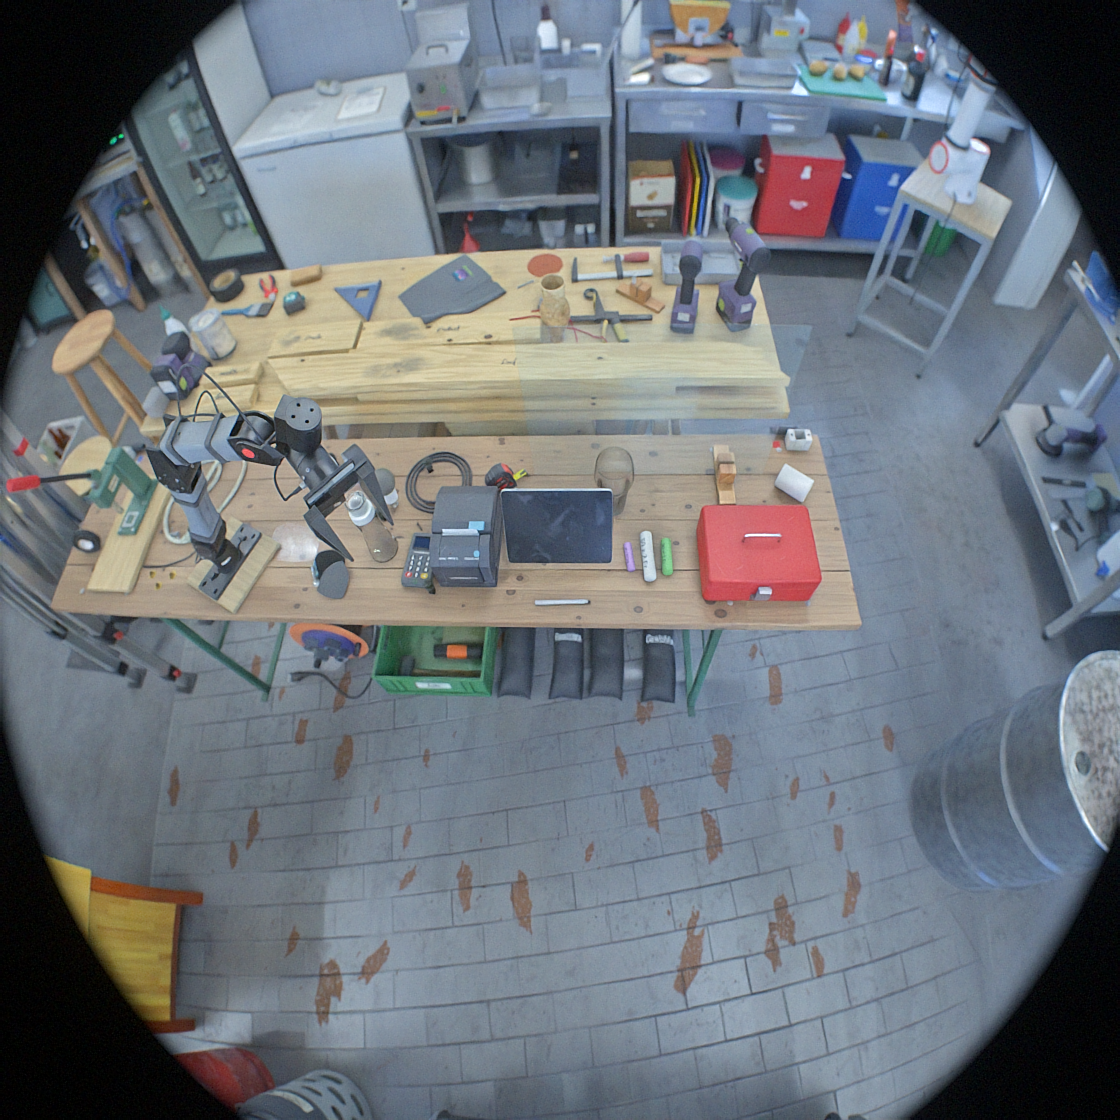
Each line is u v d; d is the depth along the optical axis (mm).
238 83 2376
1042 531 2081
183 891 1520
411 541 1273
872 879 1555
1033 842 1109
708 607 1175
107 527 1376
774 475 1330
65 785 1779
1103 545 1767
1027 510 2133
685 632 1965
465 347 1444
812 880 1570
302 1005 1464
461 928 1564
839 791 1685
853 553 2085
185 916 1579
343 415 1465
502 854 1659
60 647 2065
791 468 1272
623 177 2515
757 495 1305
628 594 1200
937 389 2474
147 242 2928
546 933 1550
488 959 1522
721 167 2770
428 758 1809
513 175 2725
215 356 1603
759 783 1716
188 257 2894
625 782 1742
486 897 1603
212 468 1421
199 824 1722
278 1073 1366
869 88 2142
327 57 2575
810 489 1306
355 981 1498
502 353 1424
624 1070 1369
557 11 2436
